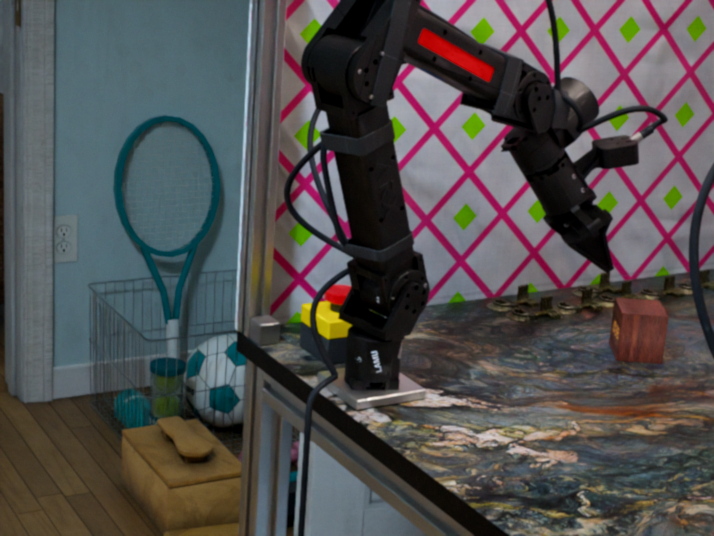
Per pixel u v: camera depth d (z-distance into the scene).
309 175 1.728
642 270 2.063
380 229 1.491
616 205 1.999
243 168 1.681
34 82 3.164
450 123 1.812
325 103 1.444
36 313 3.330
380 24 1.400
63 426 3.273
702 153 2.055
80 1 3.170
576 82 1.651
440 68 1.485
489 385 1.623
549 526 1.301
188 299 3.526
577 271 1.998
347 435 1.522
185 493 2.777
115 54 3.246
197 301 3.540
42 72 3.163
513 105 1.569
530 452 1.455
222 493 2.819
